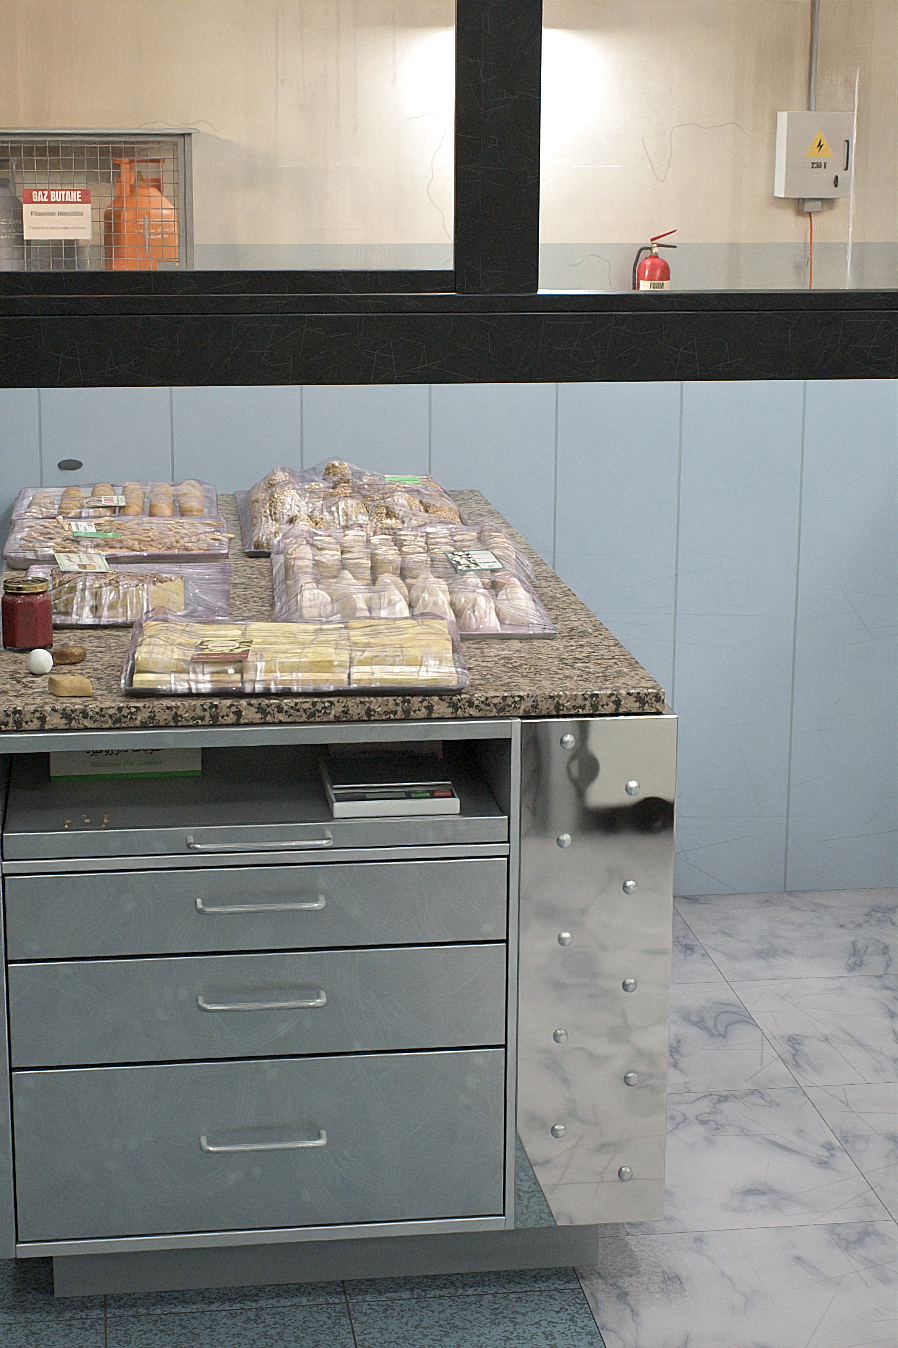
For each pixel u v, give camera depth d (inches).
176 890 126.72
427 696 126.81
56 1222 130.08
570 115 415.42
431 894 128.71
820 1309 133.51
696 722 197.73
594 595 194.07
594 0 411.52
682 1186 148.23
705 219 422.74
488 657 135.32
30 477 185.77
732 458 193.03
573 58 413.27
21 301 183.11
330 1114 130.81
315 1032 129.61
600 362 189.78
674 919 195.31
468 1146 132.35
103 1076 128.54
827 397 192.94
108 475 186.55
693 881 200.90
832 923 194.63
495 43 184.91
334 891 127.93
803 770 199.97
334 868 127.63
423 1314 132.69
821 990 180.29
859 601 197.25
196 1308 133.18
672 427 191.77
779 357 191.65
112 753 135.66
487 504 183.83
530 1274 137.21
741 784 199.51
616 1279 136.70
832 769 200.30
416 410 188.67
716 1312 133.12
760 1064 166.67
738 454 193.02
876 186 425.53
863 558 196.45
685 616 195.52
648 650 195.75
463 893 128.94
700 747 198.27
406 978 129.61
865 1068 166.11
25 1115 128.44
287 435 187.74
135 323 184.18
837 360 192.36
